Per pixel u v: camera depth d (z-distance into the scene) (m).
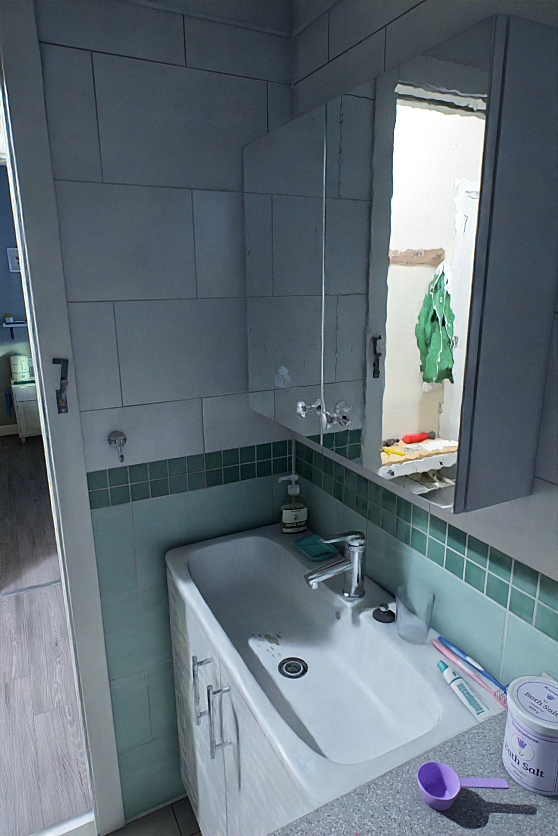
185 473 1.403
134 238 1.211
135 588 1.413
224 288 1.336
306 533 1.482
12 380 5.202
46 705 2.001
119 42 1.109
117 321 1.235
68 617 1.361
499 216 0.669
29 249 1.109
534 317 0.742
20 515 3.598
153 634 1.470
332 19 1.128
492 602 0.936
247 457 1.478
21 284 5.196
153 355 1.292
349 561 1.160
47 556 3.068
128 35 1.114
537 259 0.718
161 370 1.310
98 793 1.491
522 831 0.647
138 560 1.398
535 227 0.703
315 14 1.171
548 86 0.658
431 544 1.060
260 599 1.408
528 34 0.625
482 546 0.940
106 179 1.157
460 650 1.003
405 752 0.801
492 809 0.674
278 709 1.056
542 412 0.799
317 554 1.356
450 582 1.025
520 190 0.676
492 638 0.947
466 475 0.760
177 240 1.256
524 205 0.685
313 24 1.190
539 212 0.700
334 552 1.366
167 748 1.581
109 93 1.122
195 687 1.113
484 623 0.959
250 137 1.279
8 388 5.202
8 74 1.025
